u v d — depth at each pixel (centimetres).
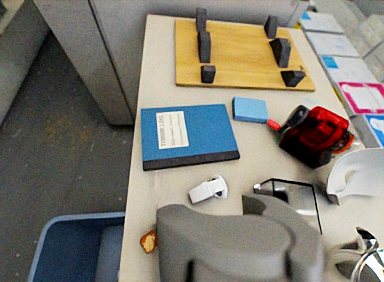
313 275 6.7
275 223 10.2
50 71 150.6
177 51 51.1
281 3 62.1
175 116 40.5
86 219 64.6
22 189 107.7
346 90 133.6
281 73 52.3
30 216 102.0
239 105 44.0
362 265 22.3
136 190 33.5
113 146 127.6
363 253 23.1
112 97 101.1
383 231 36.0
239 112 43.0
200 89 47.2
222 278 7.9
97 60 78.3
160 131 38.3
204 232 9.7
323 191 38.3
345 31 207.7
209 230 9.9
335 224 35.4
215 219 11.2
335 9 230.7
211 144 38.5
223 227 10.1
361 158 31.8
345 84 136.7
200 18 55.2
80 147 124.1
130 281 27.3
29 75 146.0
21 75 141.0
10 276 89.4
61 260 66.8
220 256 8.2
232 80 48.6
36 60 154.0
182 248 10.1
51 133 126.0
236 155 38.0
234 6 62.0
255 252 7.8
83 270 81.8
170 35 55.9
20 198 105.4
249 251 7.9
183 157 36.2
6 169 111.6
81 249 80.5
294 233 9.0
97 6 59.3
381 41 164.2
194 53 51.6
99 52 74.8
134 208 32.0
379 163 32.4
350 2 246.7
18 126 125.2
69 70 153.7
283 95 50.2
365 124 116.1
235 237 9.0
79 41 69.9
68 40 69.2
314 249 7.7
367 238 24.1
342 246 26.5
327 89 53.8
